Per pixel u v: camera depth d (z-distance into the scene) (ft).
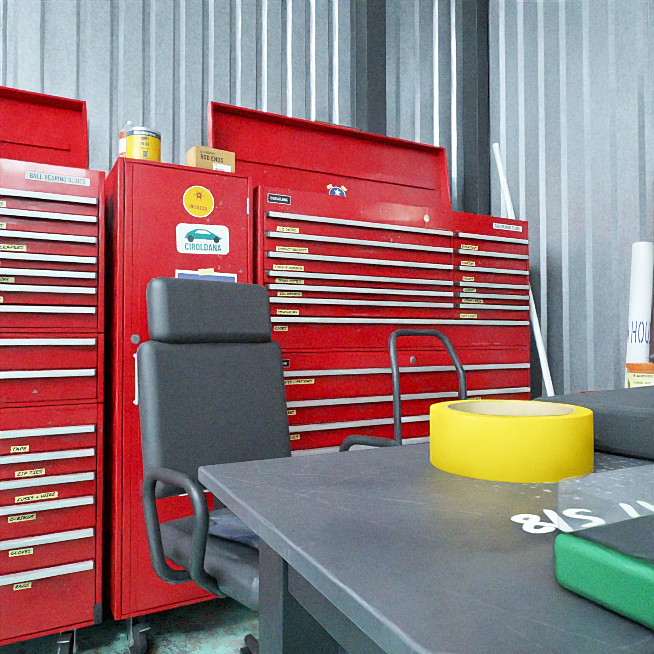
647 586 0.510
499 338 8.058
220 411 5.347
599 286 8.433
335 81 9.691
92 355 5.631
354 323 6.925
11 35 7.424
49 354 5.450
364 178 9.272
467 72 10.580
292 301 6.451
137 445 5.689
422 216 7.459
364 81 9.568
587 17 8.727
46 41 7.619
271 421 5.713
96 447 5.668
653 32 7.753
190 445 5.084
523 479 1.054
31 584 5.331
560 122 9.072
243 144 8.358
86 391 5.597
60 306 5.507
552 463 1.057
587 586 0.566
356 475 1.117
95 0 7.856
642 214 7.897
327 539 0.762
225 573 3.886
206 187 6.088
